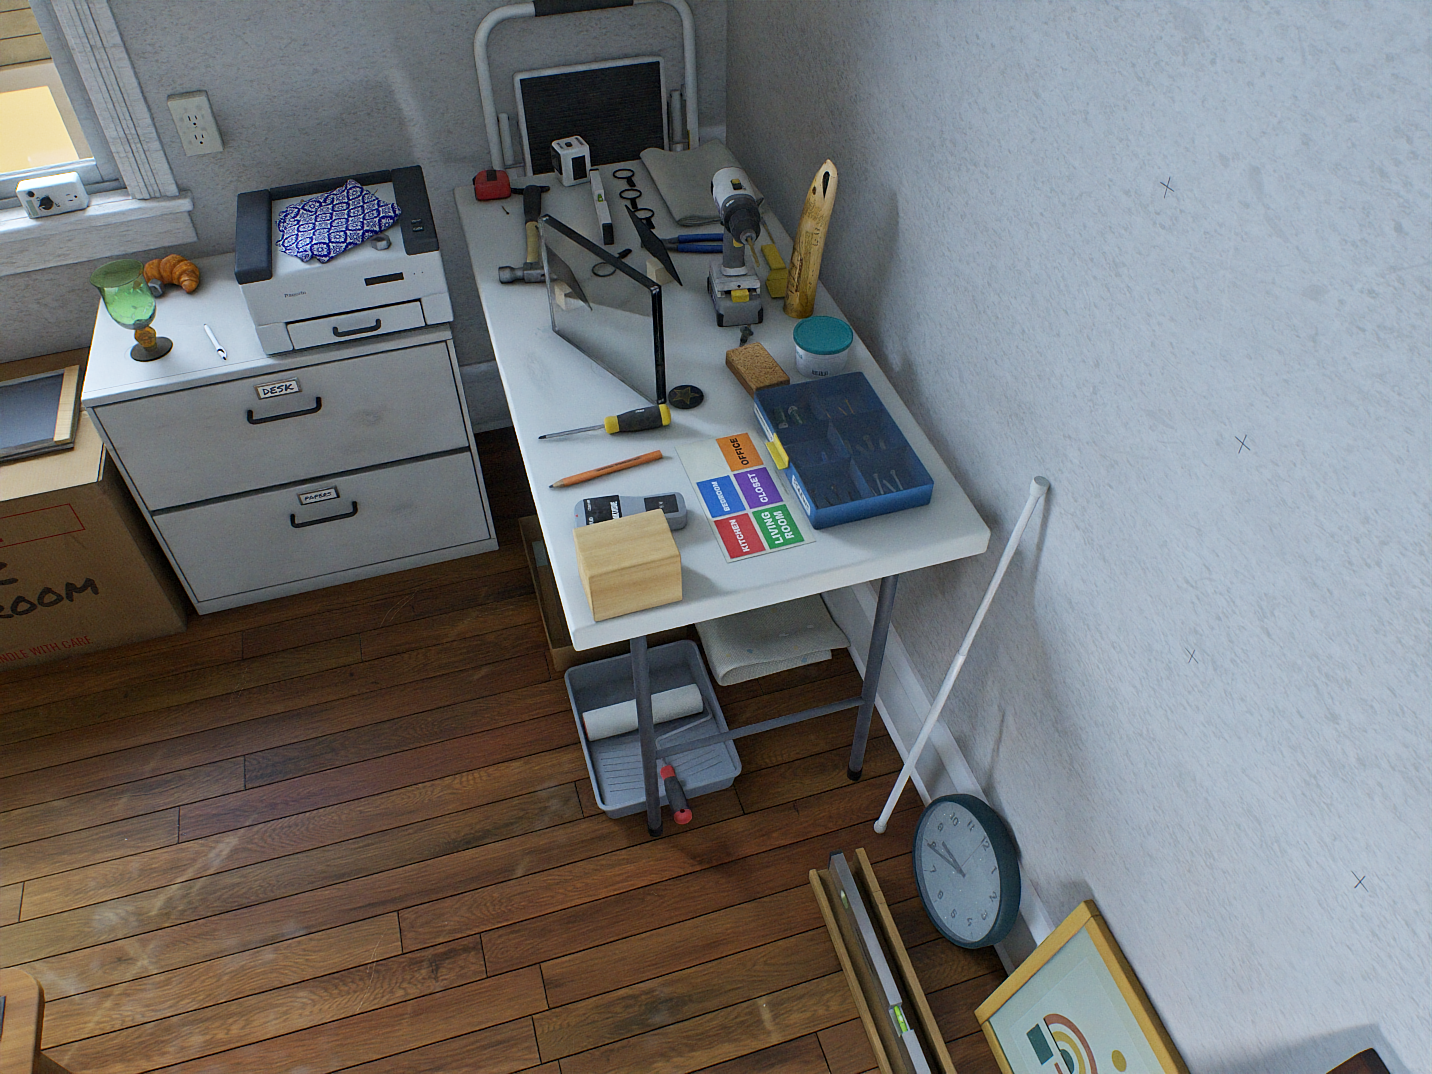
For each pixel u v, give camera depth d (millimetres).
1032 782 1588
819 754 2065
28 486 1928
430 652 2237
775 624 2278
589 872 1893
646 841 1936
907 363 1700
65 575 2064
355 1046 1678
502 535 2475
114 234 2098
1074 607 1359
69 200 2021
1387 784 898
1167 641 1176
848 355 1741
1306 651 964
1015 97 1228
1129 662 1261
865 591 2107
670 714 2053
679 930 1819
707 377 1699
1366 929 957
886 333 1756
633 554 1310
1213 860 1175
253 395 1958
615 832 1948
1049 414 1316
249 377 1934
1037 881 1644
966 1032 1697
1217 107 920
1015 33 1197
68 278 2147
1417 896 888
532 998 1736
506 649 2243
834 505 1437
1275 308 910
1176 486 1101
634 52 2185
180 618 2245
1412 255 763
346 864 1900
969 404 1522
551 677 2192
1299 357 895
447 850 1921
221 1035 1685
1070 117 1134
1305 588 949
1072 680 1405
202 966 1764
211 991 1735
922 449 1580
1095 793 1408
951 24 1328
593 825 1958
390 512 2262
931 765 1932
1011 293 1340
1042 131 1191
